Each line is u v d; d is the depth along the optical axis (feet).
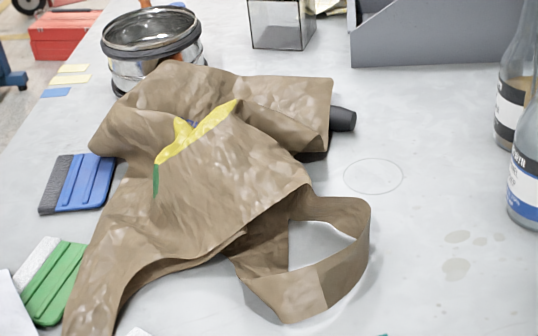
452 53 2.740
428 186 2.132
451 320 1.682
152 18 2.904
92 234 2.110
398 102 2.564
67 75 3.062
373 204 2.089
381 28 2.702
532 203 1.849
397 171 2.213
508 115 2.157
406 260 1.875
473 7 2.608
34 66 10.101
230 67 2.946
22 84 9.377
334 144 2.379
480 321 1.667
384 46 2.750
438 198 2.078
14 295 1.811
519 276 1.775
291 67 2.886
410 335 1.658
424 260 1.867
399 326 1.686
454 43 2.712
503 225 1.946
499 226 1.944
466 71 2.707
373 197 2.117
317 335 1.692
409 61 2.782
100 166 2.373
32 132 2.672
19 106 9.094
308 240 1.986
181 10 2.843
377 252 1.914
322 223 2.042
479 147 2.273
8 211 2.254
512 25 2.638
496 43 2.693
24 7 11.750
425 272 1.829
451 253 1.877
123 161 2.430
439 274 1.817
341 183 2.192
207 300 1.830
